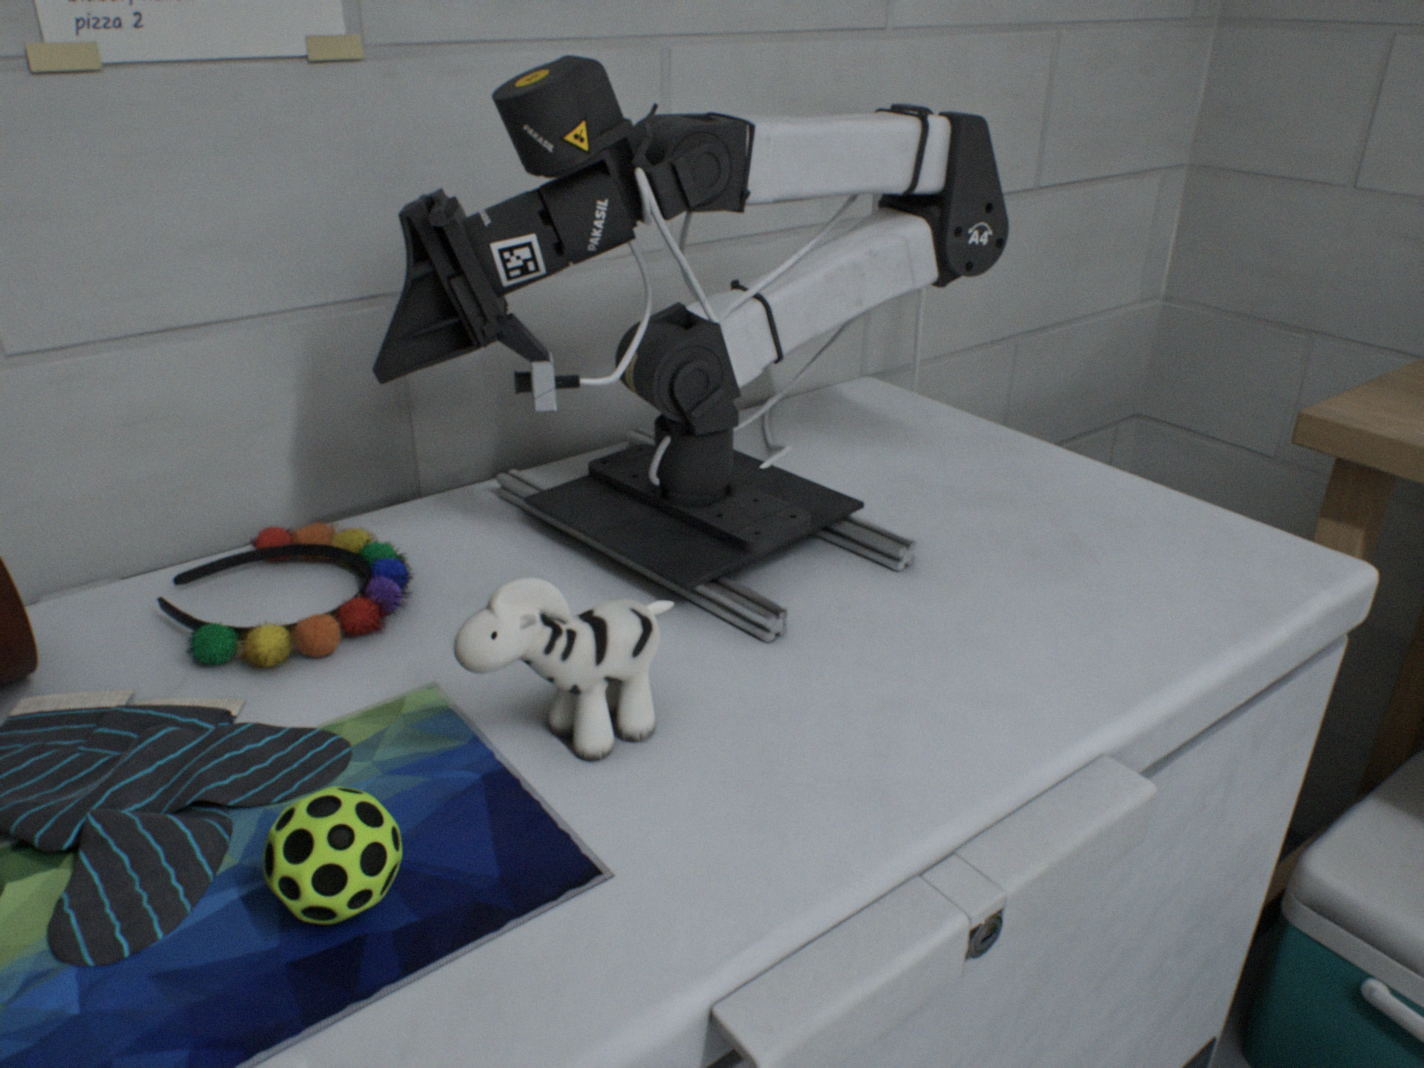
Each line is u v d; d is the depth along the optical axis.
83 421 0.848
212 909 0.533
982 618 0.779
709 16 1.054
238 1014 0.480
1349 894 1.236
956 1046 0.691
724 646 0.745
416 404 1.015
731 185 0.754
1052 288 1.553
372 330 0.963
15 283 0.787
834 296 0.845
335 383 0.960
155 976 0.498
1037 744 0.653
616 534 0.832
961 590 0.814
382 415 0.998
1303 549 0.876
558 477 0.991
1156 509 0.940
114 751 0.629
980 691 0.700
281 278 0.899
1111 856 0.626
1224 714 0.758
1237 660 0.742
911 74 1.241
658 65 1.040
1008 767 0.633
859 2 1.158
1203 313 1.689
